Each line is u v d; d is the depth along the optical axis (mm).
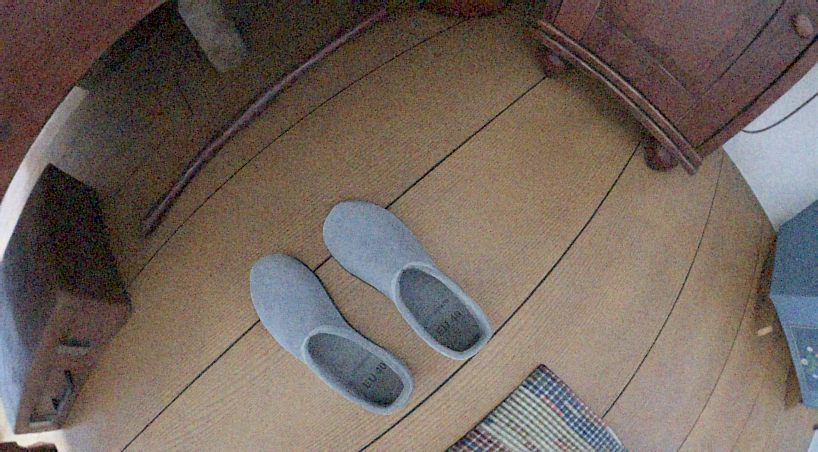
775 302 262
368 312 389
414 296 382
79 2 69
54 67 81
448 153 460
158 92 555
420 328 329
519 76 514
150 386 346
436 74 516
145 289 401
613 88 383
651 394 325
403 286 386
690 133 312
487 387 353
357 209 381
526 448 314
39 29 54
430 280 387
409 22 573
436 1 535
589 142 465
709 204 423
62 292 237
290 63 543
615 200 430
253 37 587
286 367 366
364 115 488
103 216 451
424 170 452
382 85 509
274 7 630
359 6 603
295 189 448
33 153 574
